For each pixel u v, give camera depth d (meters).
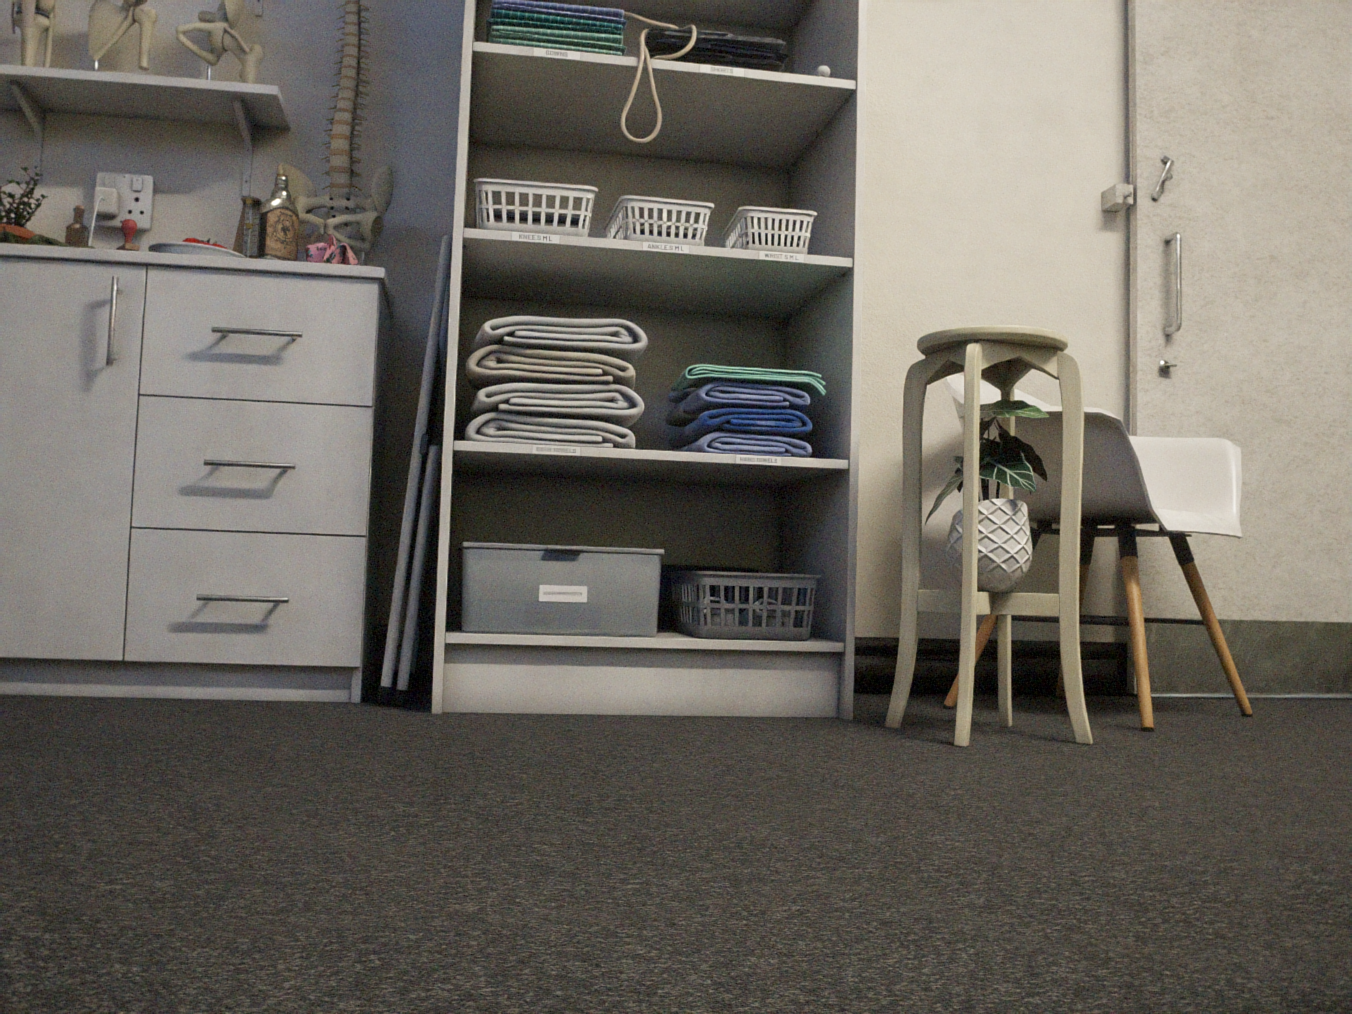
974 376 2.054
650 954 0.846
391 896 0.972
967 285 3.049
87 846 1.094
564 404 2.321
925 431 3.008
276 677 2.347
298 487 2.343
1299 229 3.141
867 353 2.994
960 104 3.074
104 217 2.673
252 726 1.960
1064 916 0.972
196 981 0.752
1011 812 1.424
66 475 2.272
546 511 2.800
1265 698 3.080
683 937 0.889
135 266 2.314
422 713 2.229
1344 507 3.117
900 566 2.978
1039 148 3.105
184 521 2.304
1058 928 0.937
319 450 2.354
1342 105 3.186
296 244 2.462
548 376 2.324
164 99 2.612
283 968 0.785
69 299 2.290
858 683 2.914
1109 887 1.071
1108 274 3.118
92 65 2.721
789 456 2.400
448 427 2.260
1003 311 3.062
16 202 2.677
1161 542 3.022
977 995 0.777
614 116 2.632
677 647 2.315
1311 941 0.910
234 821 1.231
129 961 0.783
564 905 0.965
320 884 1.000
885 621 2.964
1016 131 3.097
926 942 0.892
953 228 3.052
